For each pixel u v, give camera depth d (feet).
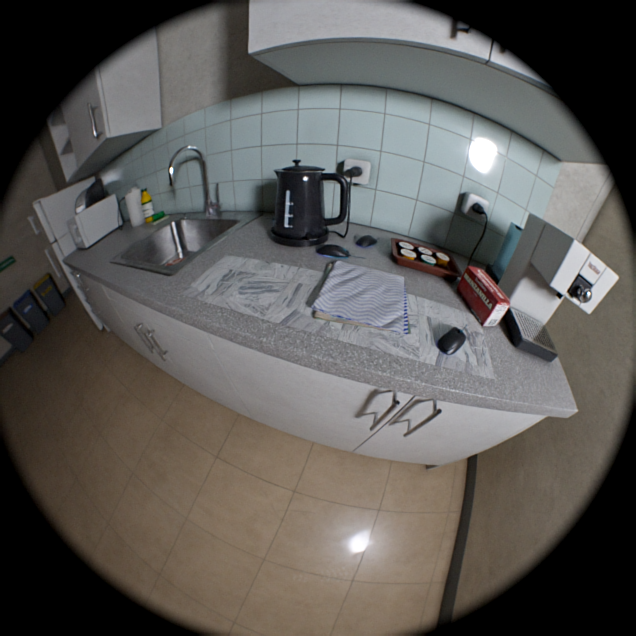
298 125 1.694
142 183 2.690
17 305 2.602
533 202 1.177
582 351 0.974
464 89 0.598
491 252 1.908
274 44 0.492
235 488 2.554
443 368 0.983
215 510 2.180
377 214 2.243
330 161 1.952
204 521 1.973
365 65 0.718
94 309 3.781
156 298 1.302
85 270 1.773
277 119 1.671
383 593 1.078
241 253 1.756
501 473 1.674
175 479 2.419
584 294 0.492
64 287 5.777
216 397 2.960
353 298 1.310
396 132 1.461
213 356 1.827
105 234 2.841
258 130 1.815
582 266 0.478
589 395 0.730
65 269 2.735
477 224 1.786
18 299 2.795
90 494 1.436
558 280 0.645
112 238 2.635
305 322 1.187
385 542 1.853
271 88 1.350
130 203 2.534
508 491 1.315
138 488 2.023
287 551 1.790
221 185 2.507
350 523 2.197
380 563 1.546
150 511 1.778
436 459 2.200
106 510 1.381
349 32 0.373
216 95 1.431
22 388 2.085
